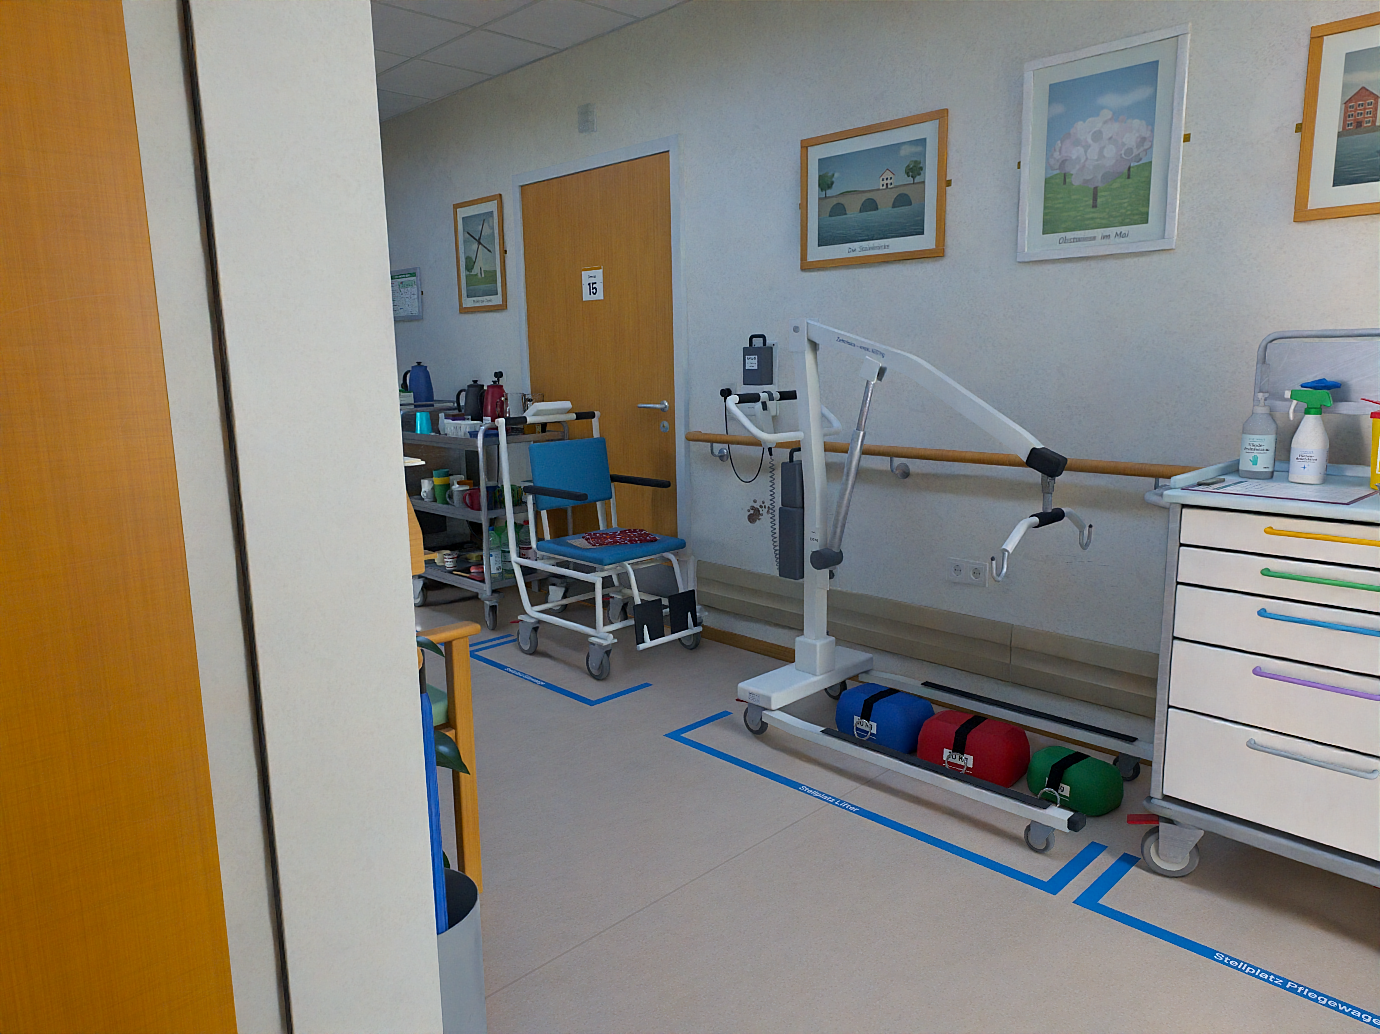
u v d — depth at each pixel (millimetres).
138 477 716
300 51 803
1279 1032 1739
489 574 4209
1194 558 2077
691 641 3981
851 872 2284
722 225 3781
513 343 4929
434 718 2126
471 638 4219
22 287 654
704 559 4111
